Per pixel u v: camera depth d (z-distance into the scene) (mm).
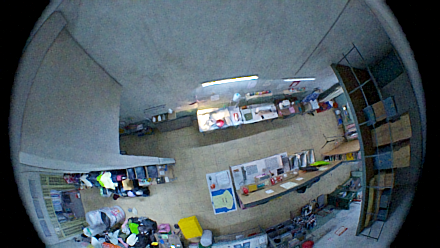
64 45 471
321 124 4757
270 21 1279
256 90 3352
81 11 369
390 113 975
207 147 4530
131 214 3806
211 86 2762
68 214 2719
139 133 4140
